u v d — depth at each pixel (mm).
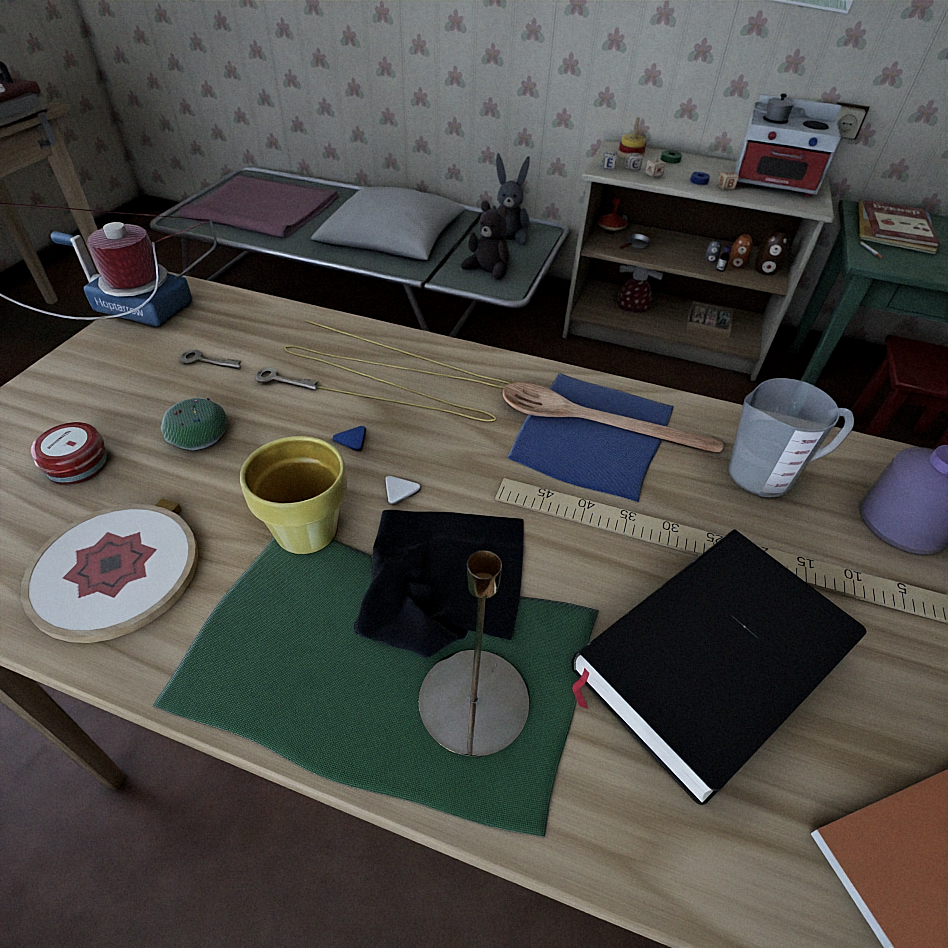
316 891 1129
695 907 469
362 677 586
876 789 531
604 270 2444
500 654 607
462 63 2140
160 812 1209
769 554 695
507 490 750
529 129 2211
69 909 1097
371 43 2194
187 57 2454
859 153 1931
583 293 2409
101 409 834
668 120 2047
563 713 568
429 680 584
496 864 485
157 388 868
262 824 1201
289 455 679
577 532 715
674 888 477
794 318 2343
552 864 486
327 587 653
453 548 688
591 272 2468
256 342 950
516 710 567
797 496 764
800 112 1832
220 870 1146
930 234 1779
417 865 1163
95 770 1154
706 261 2106
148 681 578
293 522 616
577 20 1947
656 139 2097
